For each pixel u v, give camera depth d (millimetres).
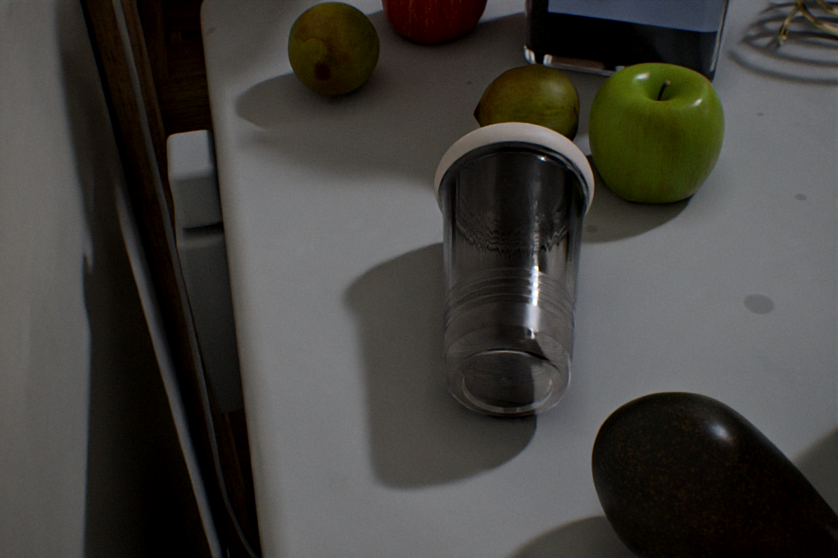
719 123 566
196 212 669
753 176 607
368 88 689
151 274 1078
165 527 883
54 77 701
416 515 445
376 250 570
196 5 1231
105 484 651
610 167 577
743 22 736
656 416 390
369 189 610
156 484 871
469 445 471
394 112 668
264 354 517
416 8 699
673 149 555
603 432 405
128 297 884
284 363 511
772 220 578
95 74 901
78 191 723
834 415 476
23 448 472
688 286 542
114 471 689
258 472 470
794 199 591
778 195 594
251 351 521
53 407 544
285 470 464
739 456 377
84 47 861
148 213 1026
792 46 710
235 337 736
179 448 1077
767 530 375
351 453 470
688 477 376
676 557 385
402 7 703
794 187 598
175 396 1117
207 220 674
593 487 452
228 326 728
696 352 508
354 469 463
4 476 435
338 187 612
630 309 531
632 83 572
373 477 460
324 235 581
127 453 752
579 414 482
